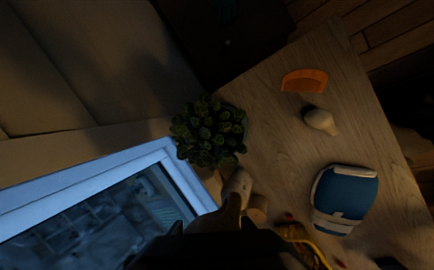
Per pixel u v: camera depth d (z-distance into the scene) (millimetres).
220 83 882
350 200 380
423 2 715
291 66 357
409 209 371
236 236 98
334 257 516
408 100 749
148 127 399
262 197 529
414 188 351
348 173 370
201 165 278
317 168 424
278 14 574
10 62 236
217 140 253
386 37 803
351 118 348
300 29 932
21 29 266
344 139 370
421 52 775
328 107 358
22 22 276
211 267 74
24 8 289
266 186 518
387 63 839
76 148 252
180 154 279
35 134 223
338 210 404
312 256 533
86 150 262
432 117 634
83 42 357
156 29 714
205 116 267
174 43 817
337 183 383
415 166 960
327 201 411
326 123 331
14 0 281
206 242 92
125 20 538
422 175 963
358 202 375
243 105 441
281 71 369
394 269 422
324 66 332
